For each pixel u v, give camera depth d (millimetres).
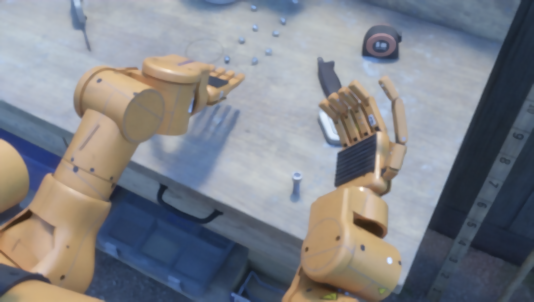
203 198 964
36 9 1274
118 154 705
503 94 1381
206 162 993
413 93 1097
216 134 1034
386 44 1126
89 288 1786
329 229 646
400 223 911
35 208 692
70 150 702
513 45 1273
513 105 1392
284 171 979
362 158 726
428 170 978
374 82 1117
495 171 1351
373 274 635
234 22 1239
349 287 641
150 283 1797
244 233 1082
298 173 921
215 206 963
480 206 1435
